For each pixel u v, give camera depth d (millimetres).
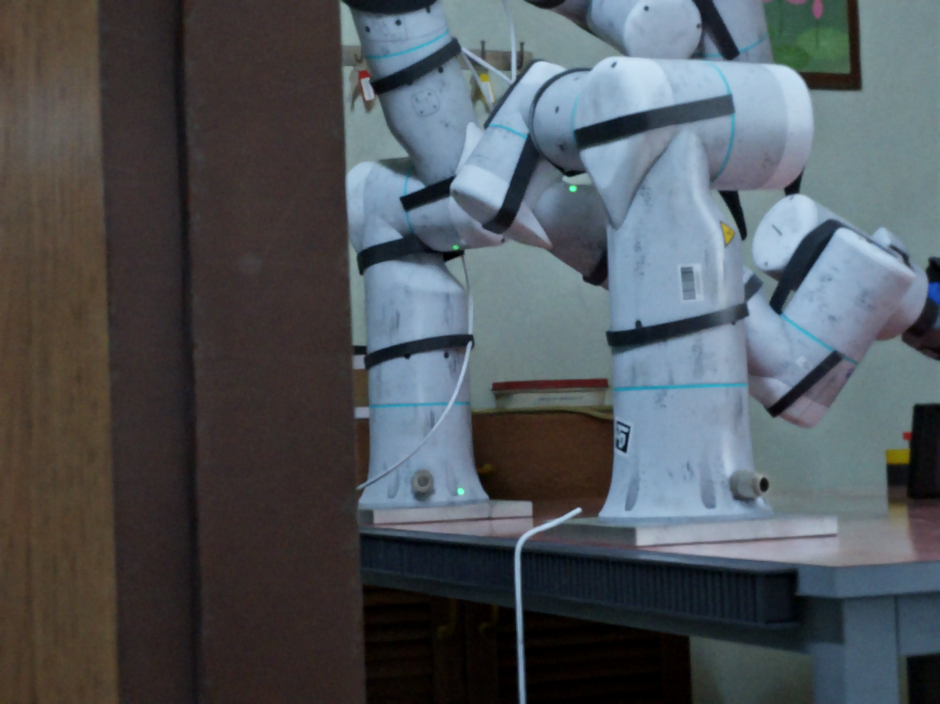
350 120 3527
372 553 2396
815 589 1581
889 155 3915
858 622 1572
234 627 930
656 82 1960
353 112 3529
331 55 959
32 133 877
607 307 3686
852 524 2142
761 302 2384
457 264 3586
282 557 940
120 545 925
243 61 944
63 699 871
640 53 2595
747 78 2011
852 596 1559
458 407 2616
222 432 932
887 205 3908
